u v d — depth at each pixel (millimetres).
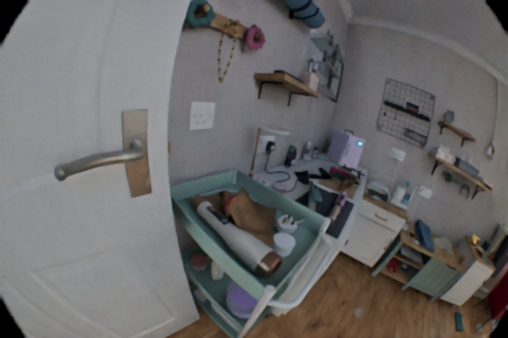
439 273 573
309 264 519
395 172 1140
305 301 840
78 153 141
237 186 616
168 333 466
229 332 525
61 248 123
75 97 110
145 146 220
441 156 724
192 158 504
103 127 160
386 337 455
